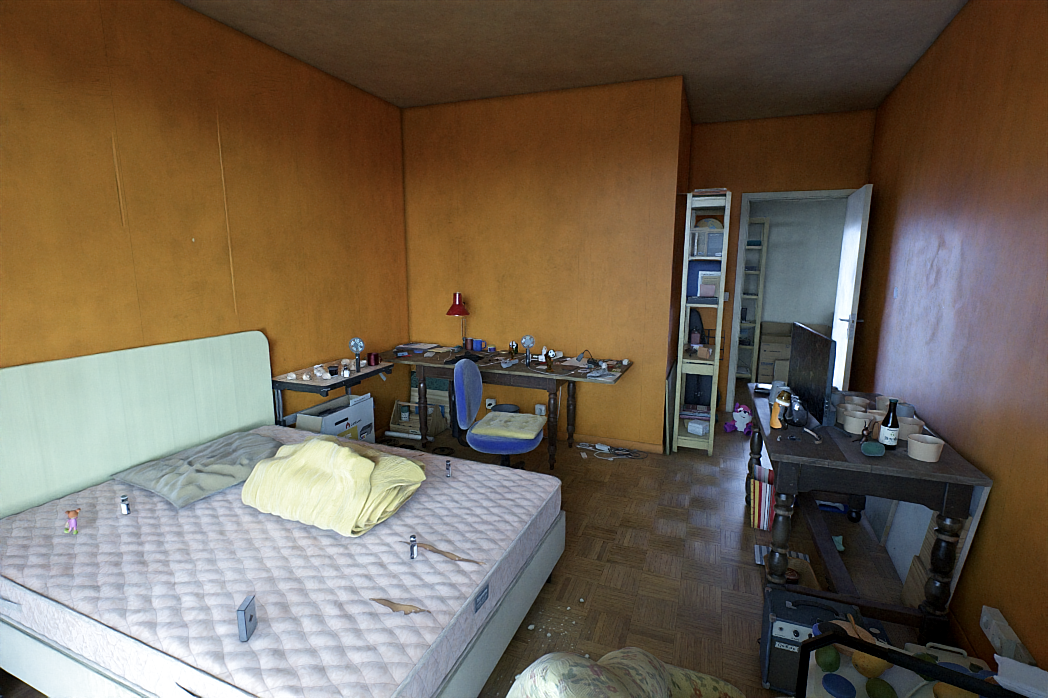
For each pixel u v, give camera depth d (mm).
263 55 2943
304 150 3277
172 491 2044
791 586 2084
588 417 4073
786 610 1749
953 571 1926
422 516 1933
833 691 1291
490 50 3030
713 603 2213
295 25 2713
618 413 3977
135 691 1351
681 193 4056
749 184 4591
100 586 1516
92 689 1429
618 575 2406
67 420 2091
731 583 2350
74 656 1446
